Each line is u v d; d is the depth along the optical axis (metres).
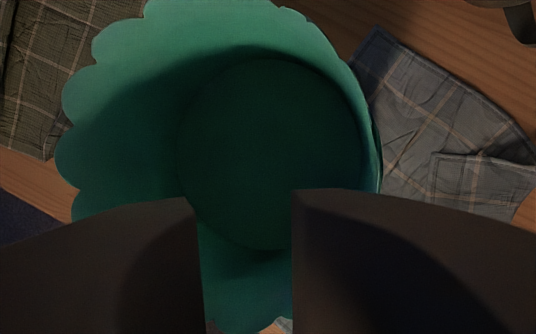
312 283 0.070
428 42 0.294
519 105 0.288
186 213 0.065
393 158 0.309
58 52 0.354
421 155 0.303
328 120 0.307
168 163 0.330
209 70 0.313
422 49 0.296
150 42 0.241
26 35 0.358
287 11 0.194
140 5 0.332
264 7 0.205
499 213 0.290
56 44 0.353
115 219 0.065
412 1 0.293
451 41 0.291
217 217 0.336
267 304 0.232
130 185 0.281
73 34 0.348
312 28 0.192
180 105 0.324
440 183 0.304
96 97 0.243
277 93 0.315
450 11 0.289
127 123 0.277
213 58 0.297
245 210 0.329
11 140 0.375
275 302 0.231
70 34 0.349
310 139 0.311
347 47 0.306
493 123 0.291
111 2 0.337
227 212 0.333
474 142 0.295
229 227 0.334
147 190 0.297
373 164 0.203
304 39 0.227
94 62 0.348
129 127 0.281
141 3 0.332
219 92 0.328
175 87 0.303
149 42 0.241
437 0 0.289
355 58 0.305
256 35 0.260
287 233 0.322
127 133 0.280
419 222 0.051
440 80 0.294
